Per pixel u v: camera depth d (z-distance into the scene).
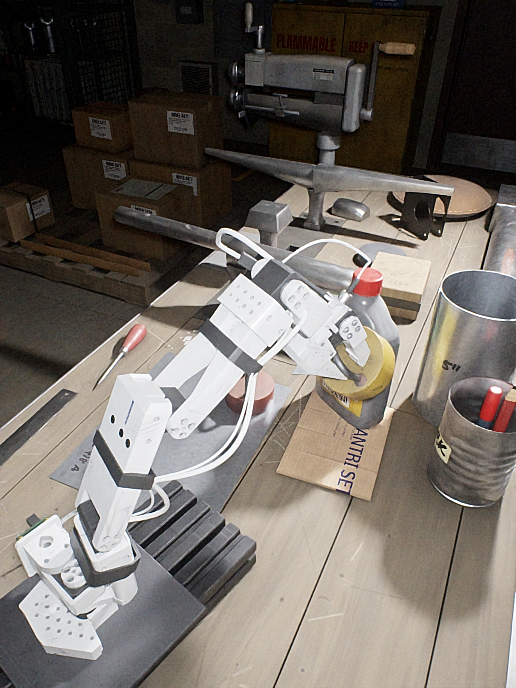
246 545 0.583
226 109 4.846
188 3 4.376
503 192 1.344
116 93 5.077
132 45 4.857
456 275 0.757
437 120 4.128
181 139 2.816
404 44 1.317
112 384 0.860
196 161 2.853
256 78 1.495
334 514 0.667
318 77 1.410
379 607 0.573
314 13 3.676
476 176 4.236
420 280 1.016
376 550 0.628
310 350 0.470
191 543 0.584
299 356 0.467
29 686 0.465
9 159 4.479
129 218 1.029
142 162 2.960
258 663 0.528
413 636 0.550
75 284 2.799
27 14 5.023
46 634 0.486
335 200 1.491
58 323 2.551
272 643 0.543
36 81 5.142
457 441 0.636
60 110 5.175
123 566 0.459
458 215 1.361
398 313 1.017
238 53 4.382
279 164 1.288
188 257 3.006
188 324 0.998
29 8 4.639
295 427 0.787
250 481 0.707
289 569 0.608
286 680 0.516
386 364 0.547
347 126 1.445
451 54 3.857
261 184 4.057
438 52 3.893
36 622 0.494
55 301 2.707
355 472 0.714
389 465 0.731
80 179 3.215
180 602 0.526
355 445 0.752
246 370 0.415
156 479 0.414
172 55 4.799
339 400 0.780
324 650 0.538
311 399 0.828
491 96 4.036
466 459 0.636
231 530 0.598
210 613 0.567
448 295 0.774
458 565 0.613
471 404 0.700
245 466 0.726
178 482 0.650
